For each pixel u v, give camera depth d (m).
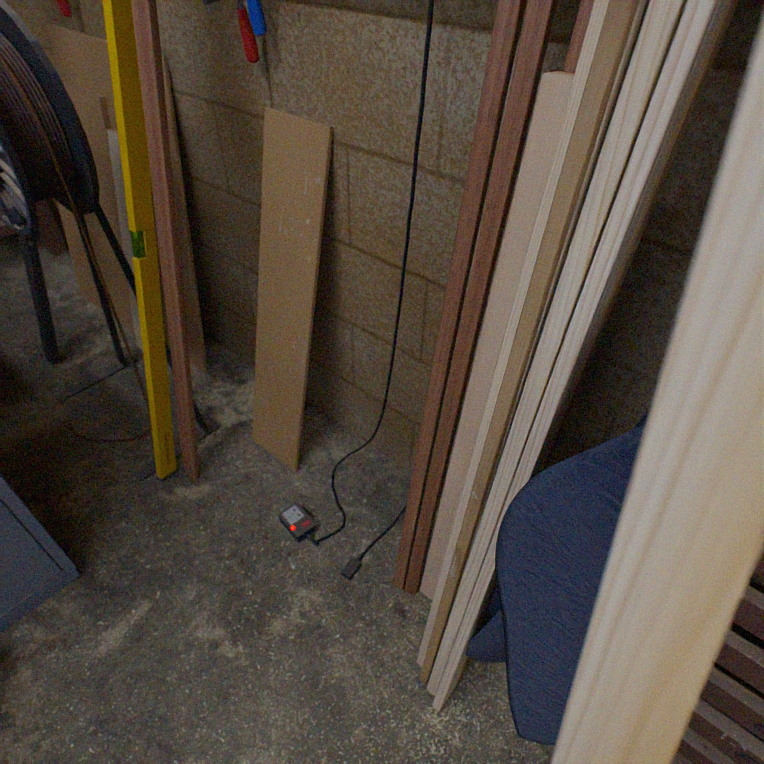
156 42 0.936
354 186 1.080
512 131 0.639
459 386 0.874
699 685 0.217
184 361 1.286
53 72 0.962
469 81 0.804
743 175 0.162
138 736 1.040
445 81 0.829
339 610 1.234
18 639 1.172
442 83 0.834
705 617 0.208
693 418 0.190
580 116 0.455
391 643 1.181
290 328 1.315
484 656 0.968
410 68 0.857
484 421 0.720
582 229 0.513
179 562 1.316
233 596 1.254
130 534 1.372
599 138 0.469
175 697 1.092
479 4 0.736
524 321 0.579
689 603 0.210
